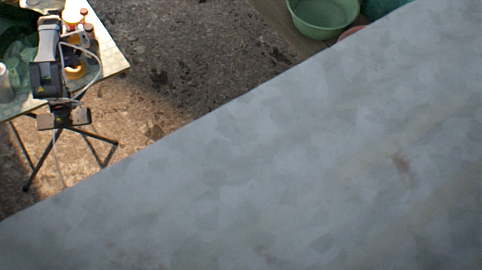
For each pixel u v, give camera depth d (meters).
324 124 0.610
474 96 0.642
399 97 0.630
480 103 0.625
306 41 2.946
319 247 0.523
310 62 0.661
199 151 0.597
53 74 1.887
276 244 0.527
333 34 2.914
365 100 0.628
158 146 0.593
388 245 0.533
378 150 0.602
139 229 0.538
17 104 2.277
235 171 0.581
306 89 0.645
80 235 0.542
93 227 0.548
